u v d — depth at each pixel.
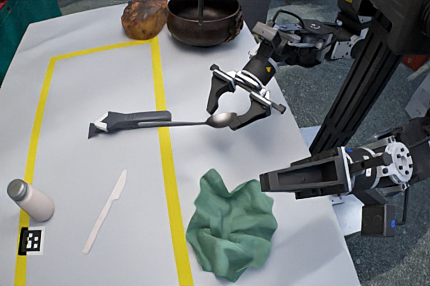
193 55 0.759
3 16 0.966
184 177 0.547
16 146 0.574
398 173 0.294
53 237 0.463
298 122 1.664
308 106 1.743
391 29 0.377
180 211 0.507
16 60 0.760
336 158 0.249
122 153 0.573
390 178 0.300
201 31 0.687
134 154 0.573
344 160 0.252
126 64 0.734
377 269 1.163
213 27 0.682
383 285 1.117
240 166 0.564
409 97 1.864
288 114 0.646
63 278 0.422
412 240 1.239
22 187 0.403
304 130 1.035
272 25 0.445
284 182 0.262
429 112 0.408
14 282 0.408
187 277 0.440
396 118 1.727
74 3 2.533
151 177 0.544
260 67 0.487
